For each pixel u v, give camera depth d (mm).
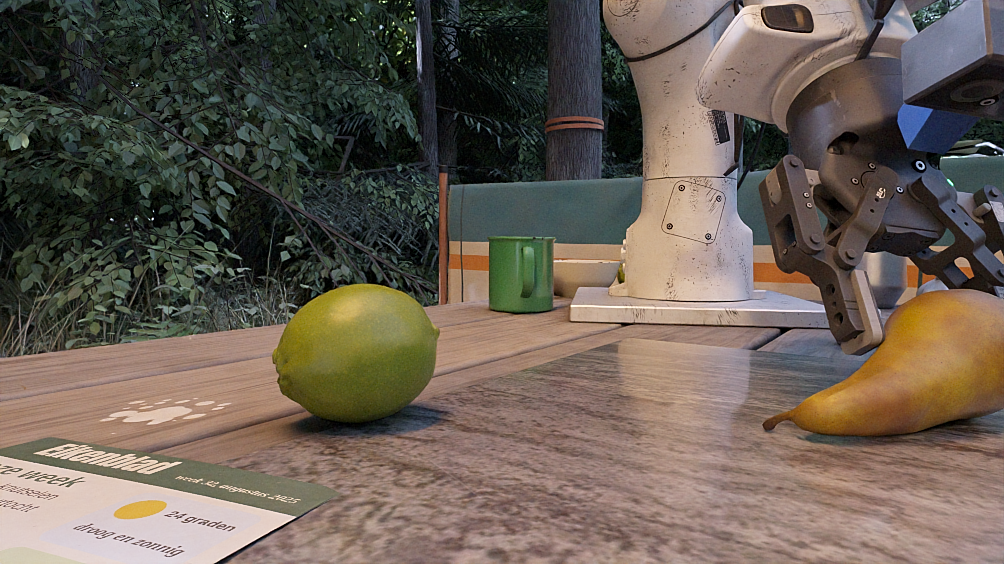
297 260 4975
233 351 472
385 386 264
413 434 269
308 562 161
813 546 172
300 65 4640
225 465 230
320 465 231
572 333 580
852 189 334
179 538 170
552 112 3927
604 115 13697
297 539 174
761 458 243
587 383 369
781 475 225
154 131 3314
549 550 169
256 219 4377
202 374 391
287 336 265
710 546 172
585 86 3846
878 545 173
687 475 224
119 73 3655
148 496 198
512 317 699
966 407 269
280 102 4086
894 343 282
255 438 266
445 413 302
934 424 269
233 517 184
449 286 1652
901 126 329
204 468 225
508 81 7281
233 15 10483
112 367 409
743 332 597
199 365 424
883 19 343
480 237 1579
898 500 204
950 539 177
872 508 198
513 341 531
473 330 594
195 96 4318
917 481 220
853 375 270
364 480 217
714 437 268
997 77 272
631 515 191
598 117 3929
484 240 1572
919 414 259
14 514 185
